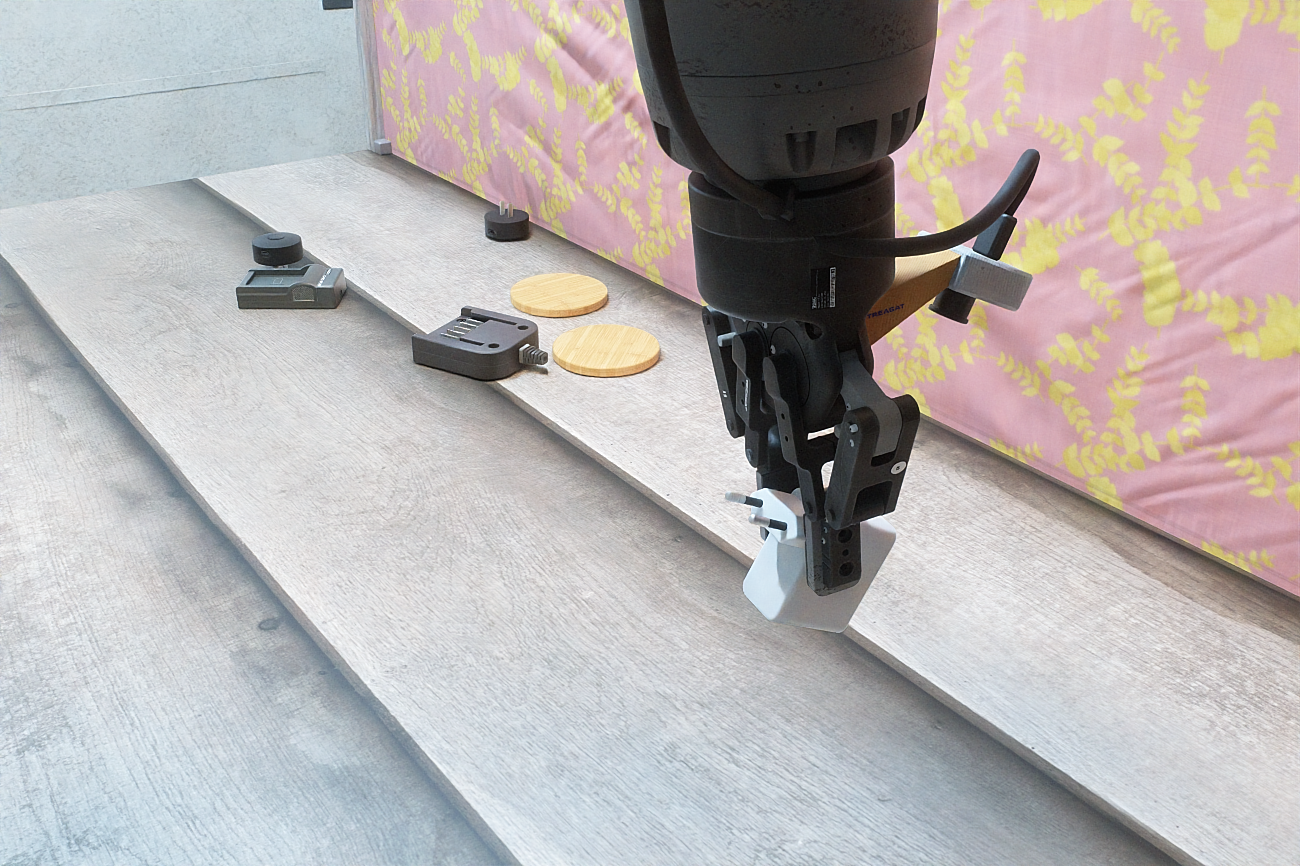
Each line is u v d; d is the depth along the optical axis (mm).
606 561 849
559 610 799
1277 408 797
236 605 802
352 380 1097
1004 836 634
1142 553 865
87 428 1014
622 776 668
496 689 730
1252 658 764
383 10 1644
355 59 2404
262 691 728
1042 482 950
